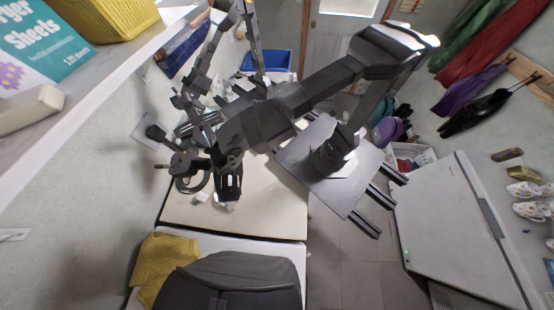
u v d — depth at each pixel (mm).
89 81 186
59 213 273
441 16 1242
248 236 609
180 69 600
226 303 188
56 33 181
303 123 725
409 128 1715
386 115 1685
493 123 973
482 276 643
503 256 580
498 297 573
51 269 260
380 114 1691
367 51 179
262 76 535
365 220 474
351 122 394
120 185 400
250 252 465
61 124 149
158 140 501
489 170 736
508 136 886
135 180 448
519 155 660
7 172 115
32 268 235
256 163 623
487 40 914
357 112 358
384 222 1375
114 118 372
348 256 1244
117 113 378
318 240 1315
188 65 645
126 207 420
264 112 189
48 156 141
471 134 1123
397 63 163
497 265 594
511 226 590
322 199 505
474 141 1099
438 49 1325
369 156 585
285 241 569
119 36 238
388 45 178
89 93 172
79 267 305
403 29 186
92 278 330
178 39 558
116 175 388
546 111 720
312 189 523
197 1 699
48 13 171
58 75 187
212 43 335
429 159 1538
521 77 815
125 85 390
